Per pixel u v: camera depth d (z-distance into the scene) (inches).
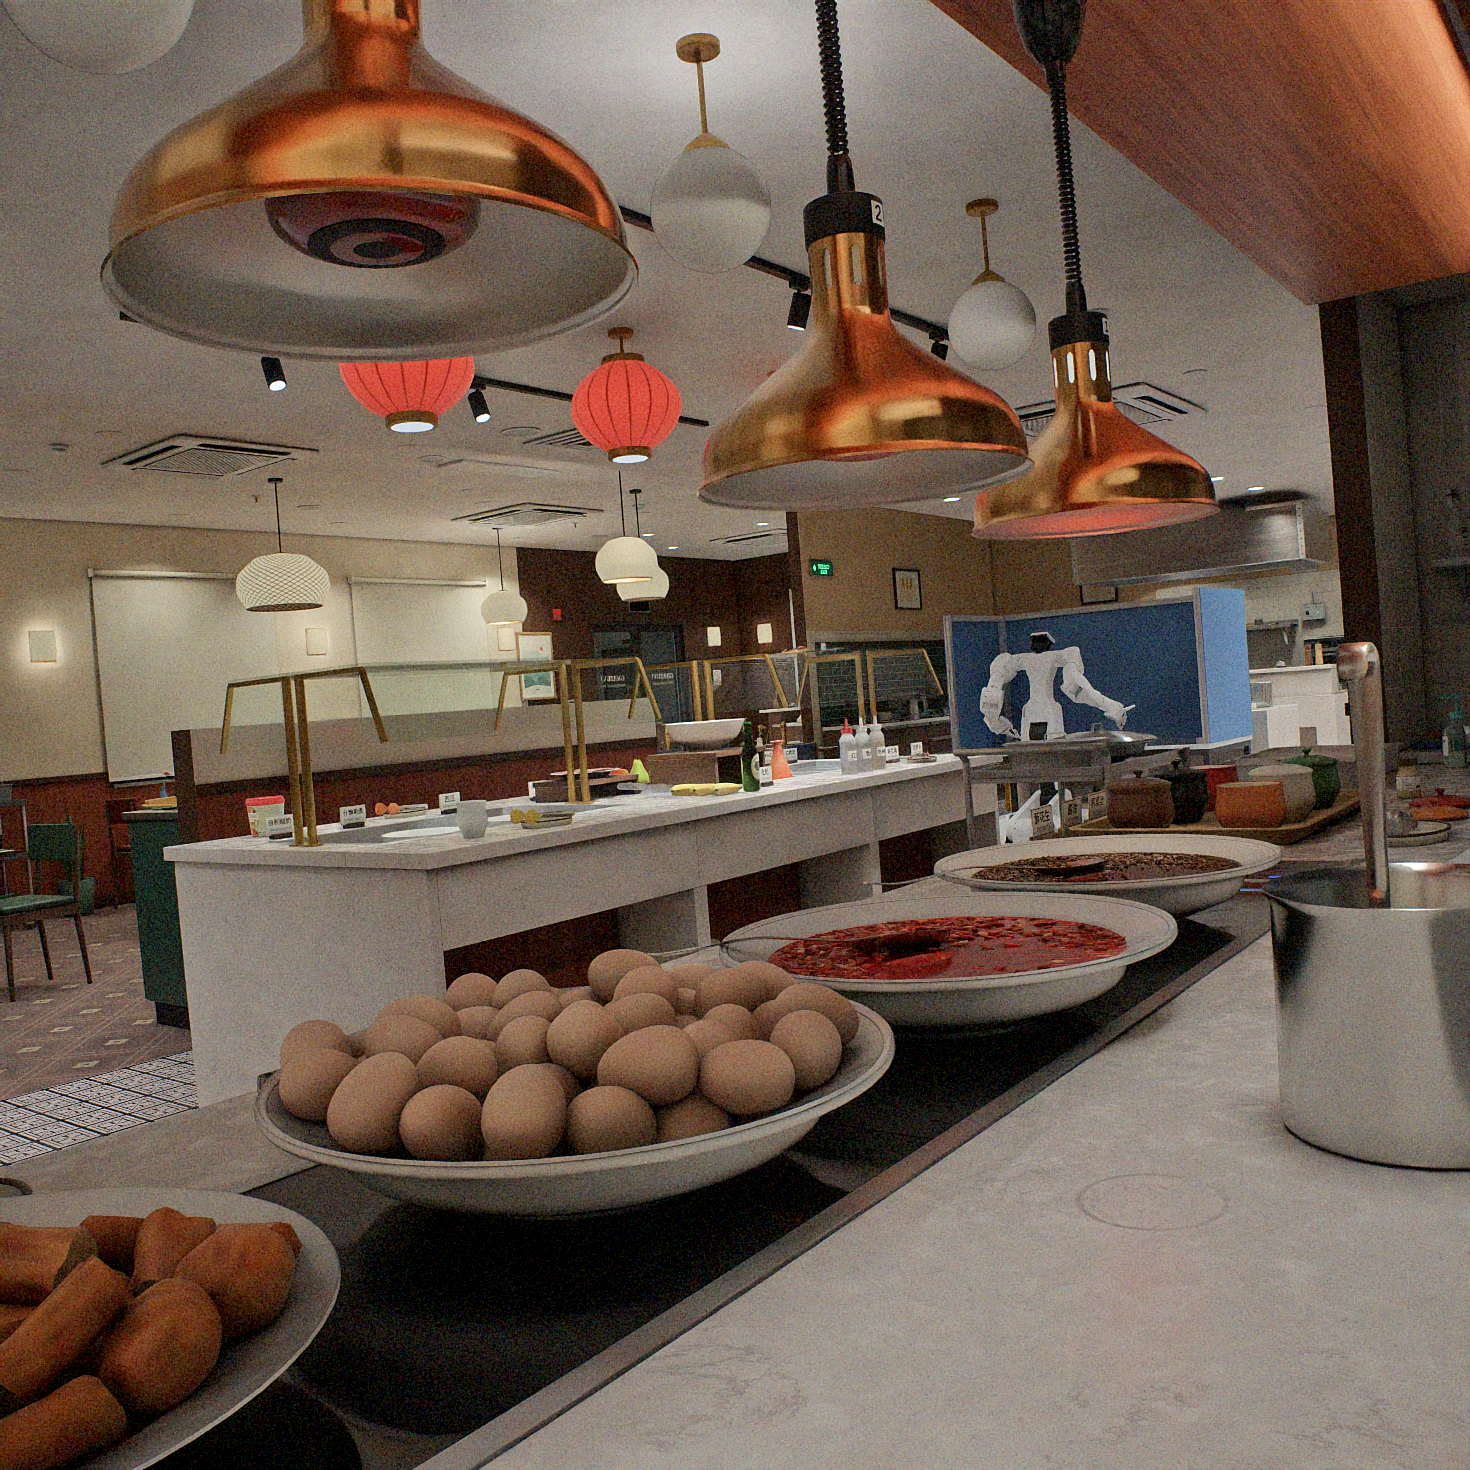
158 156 24.85
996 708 307.44
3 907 243.55
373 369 140.59
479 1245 28.21
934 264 158.21
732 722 173.58
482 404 193.57
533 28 95.59
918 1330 22.93
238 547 423.80
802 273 158.12
